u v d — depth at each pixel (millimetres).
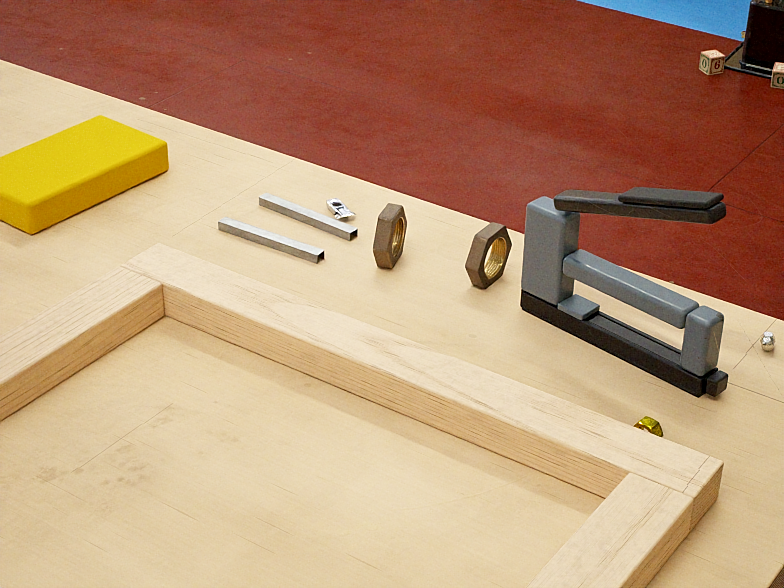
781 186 3231
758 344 1145
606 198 1084
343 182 1358
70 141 1350
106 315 1107
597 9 4097
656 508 932
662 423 1058
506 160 3312
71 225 1282
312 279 1214
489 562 932
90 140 1352
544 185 3215
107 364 1107
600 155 3341
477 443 1030
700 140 3415
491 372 1054
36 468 1002
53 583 909
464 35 3921
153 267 1167
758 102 3598
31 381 1058
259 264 1233
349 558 933
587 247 2993
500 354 1128
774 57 3734
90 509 968
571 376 1105
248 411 1061
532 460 1008
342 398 1076
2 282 1202
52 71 3679
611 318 1143
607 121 3492
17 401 1052
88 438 1031
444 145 3369
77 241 1259
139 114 1472
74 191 1285
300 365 1099
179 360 1113
